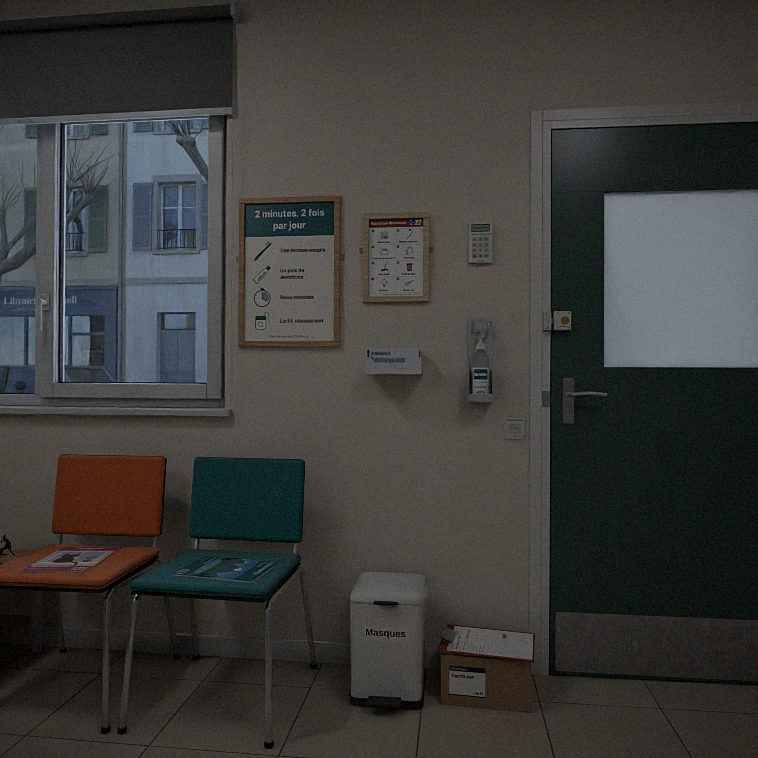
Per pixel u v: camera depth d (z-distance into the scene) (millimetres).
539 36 2282
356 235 2356
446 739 1851
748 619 2178
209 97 2406
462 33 2314
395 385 2336
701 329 2216
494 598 2290
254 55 2405
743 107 2189
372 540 2343
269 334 2384
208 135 2481
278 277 2381
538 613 2260
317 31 2377
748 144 2186
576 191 2253
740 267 2202
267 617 1838
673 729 1908
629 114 2233
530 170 2274
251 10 2407
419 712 2002
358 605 2037
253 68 2405
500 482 2290
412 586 2093
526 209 2284
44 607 2492
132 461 2323
